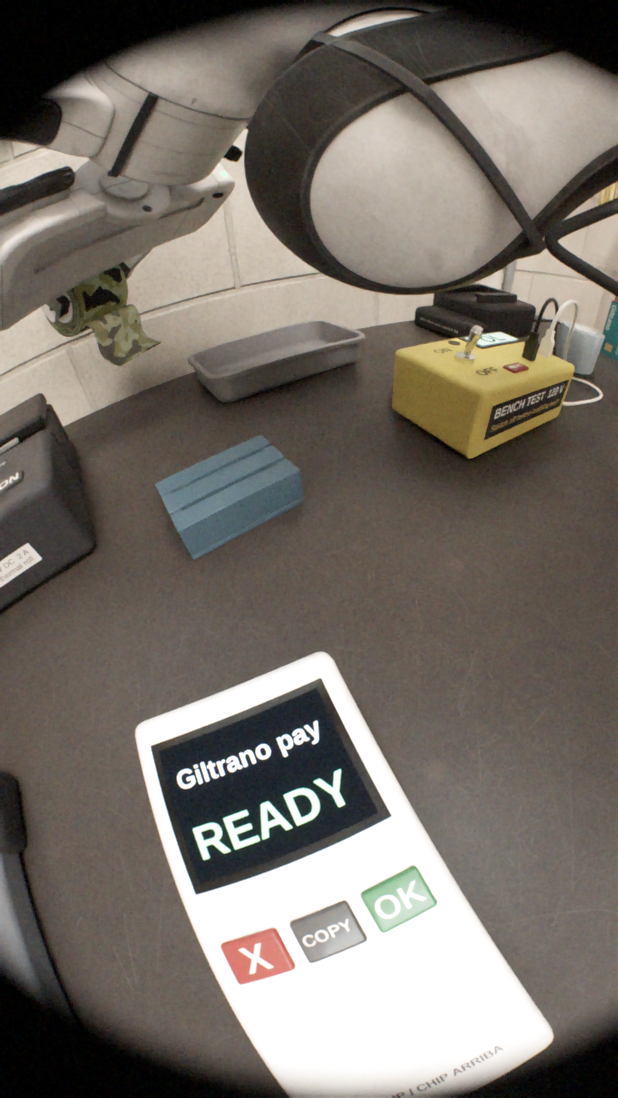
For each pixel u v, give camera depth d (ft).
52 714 0.402
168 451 0.809
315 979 0.183
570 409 0.958
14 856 0.246
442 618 0.519
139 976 0.198
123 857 0.295
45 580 0.559
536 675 0.455
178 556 0.596
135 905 0.259
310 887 0.243
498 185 0.190
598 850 0.295
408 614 0.524
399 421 0.867
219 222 0.897
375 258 0.282
